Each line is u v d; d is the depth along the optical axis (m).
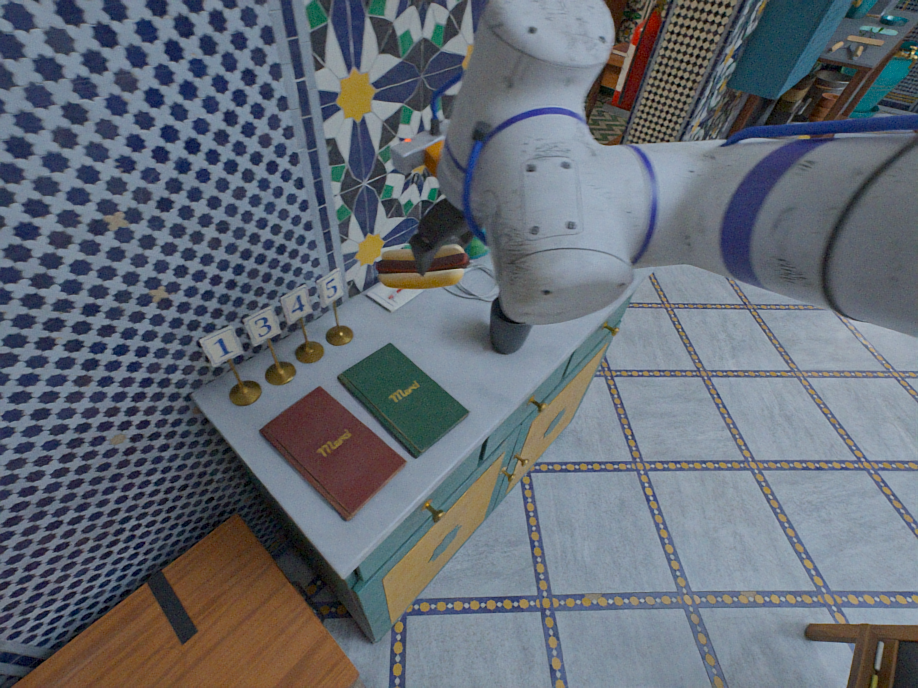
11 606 0.764
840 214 0.232
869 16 3.075
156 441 0.793
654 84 2.180
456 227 0.518
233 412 0.772
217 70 0.553
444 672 1.234
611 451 1.729
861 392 2.002
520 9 0.308
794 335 2.225
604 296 0.330
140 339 0.667
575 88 0.333
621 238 0.320
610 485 1.634
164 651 0.845
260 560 0.956
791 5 1.990
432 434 0.754
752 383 2.001
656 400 1.906
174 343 0.713
